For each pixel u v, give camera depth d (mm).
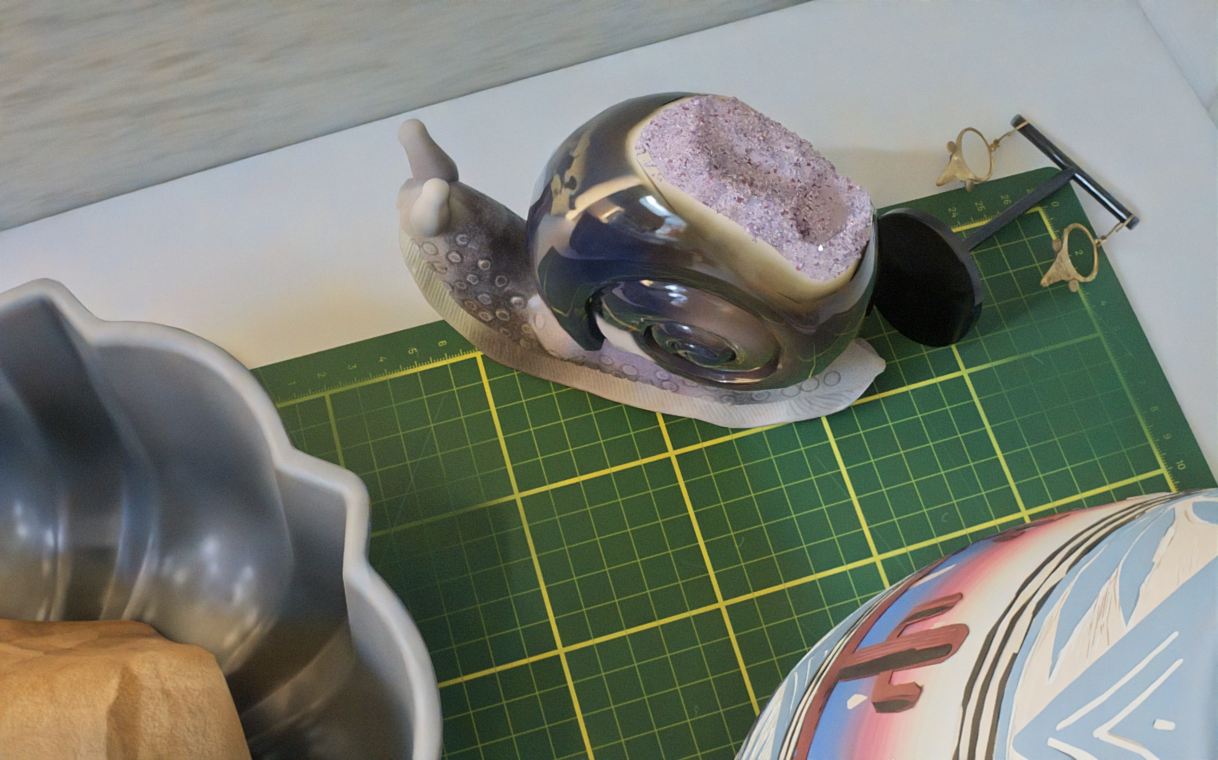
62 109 426
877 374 418
